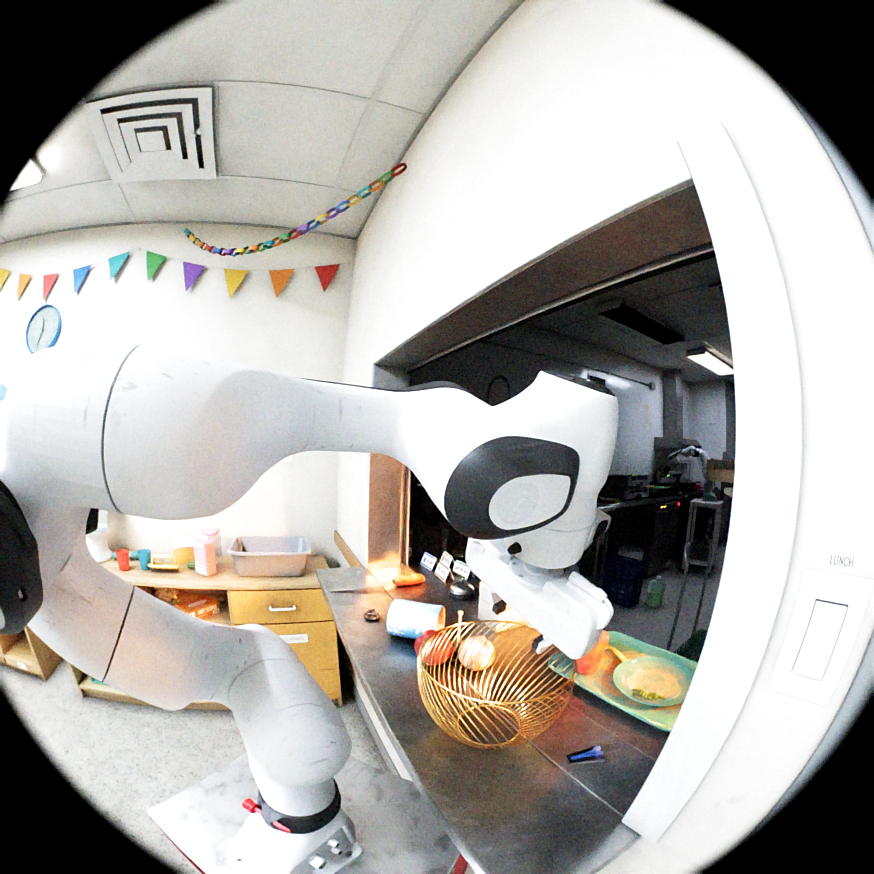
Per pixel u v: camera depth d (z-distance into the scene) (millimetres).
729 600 227
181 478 155
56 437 114
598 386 269
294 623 1425
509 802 315
